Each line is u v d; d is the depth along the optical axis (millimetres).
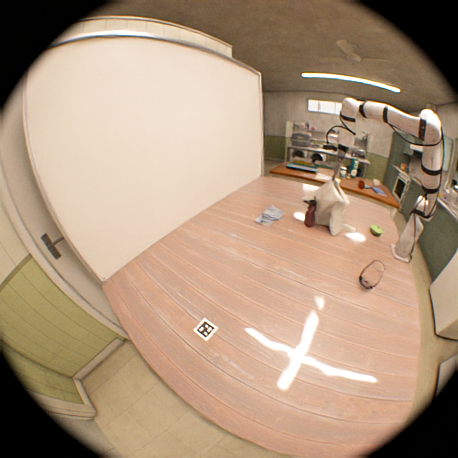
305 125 4168
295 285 506
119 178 498
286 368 288
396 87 1000
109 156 428
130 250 638
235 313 443
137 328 387
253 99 1007
